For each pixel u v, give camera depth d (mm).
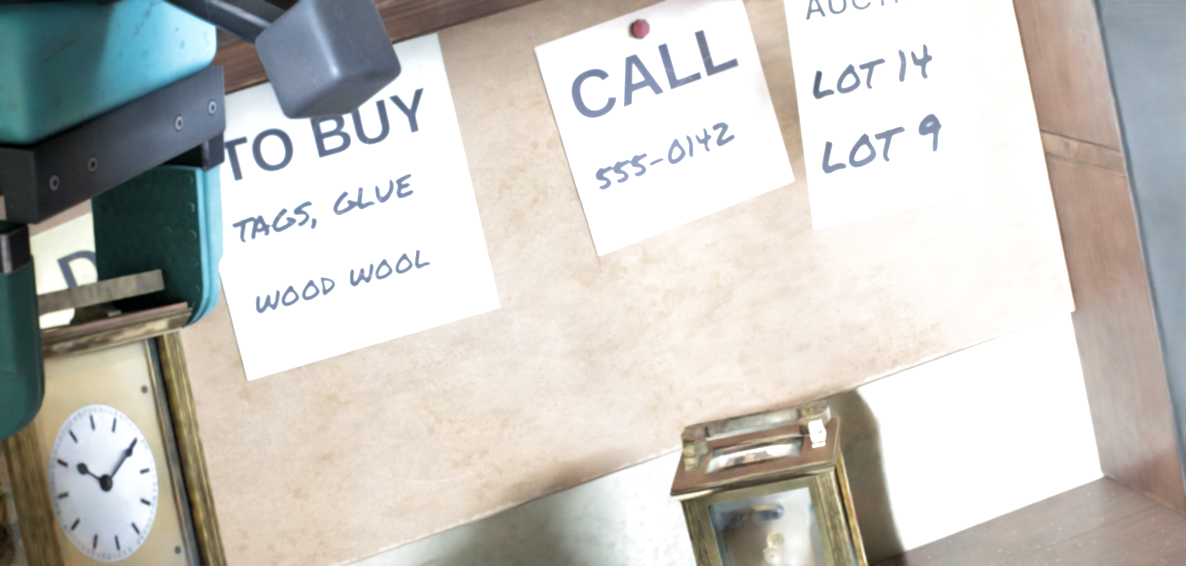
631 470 1266
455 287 1201
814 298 1266
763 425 1204
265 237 1165
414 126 1178
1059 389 1340
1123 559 1241
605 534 1268
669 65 1215
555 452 1235
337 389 1191
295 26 588
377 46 595
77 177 626
